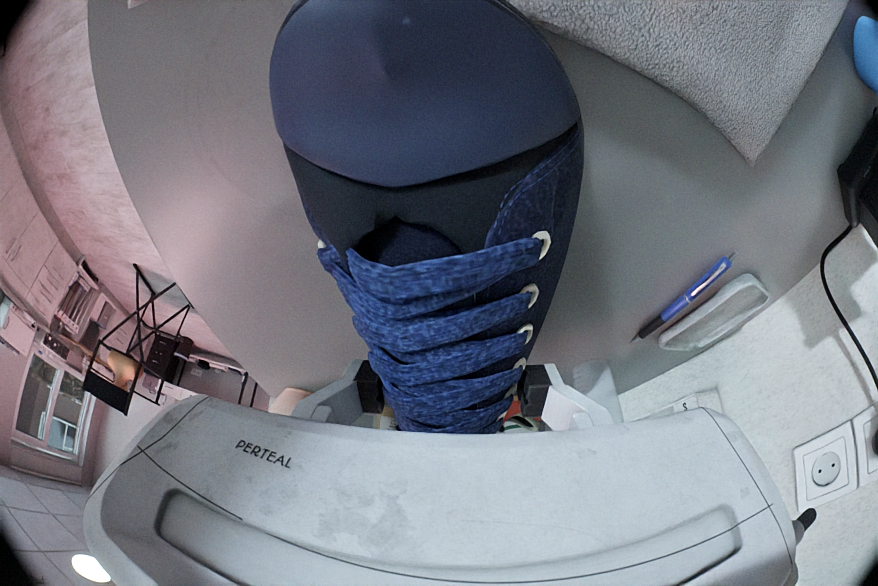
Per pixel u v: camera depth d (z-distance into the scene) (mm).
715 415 65
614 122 95
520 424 407
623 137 100
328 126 59
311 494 51
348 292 81
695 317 206
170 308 2046
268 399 2979
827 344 123
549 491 54
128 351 1414
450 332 81
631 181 117
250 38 64
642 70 70
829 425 92
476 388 95
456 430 100
